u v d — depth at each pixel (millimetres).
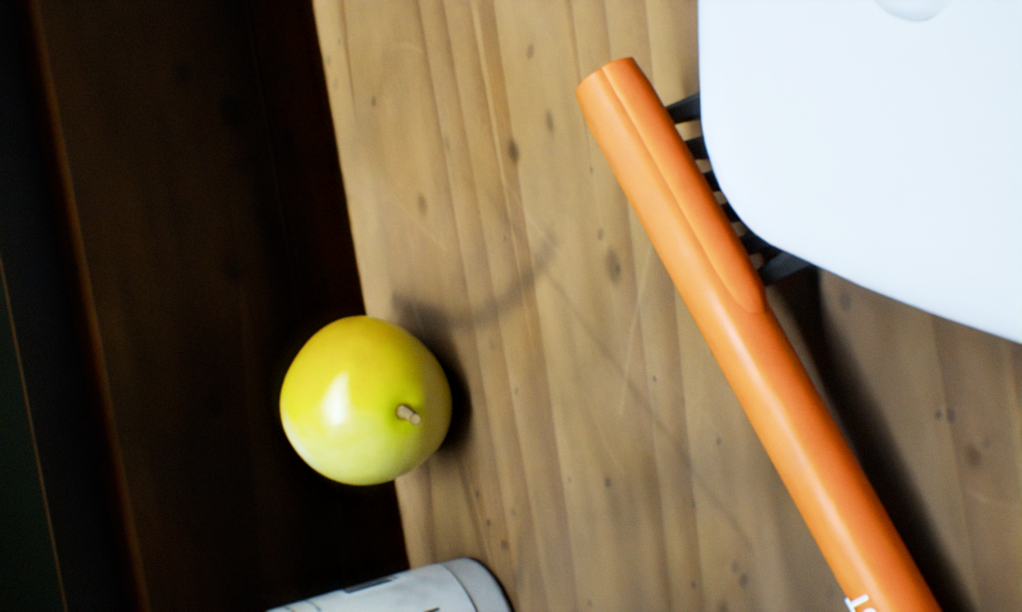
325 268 547
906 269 272
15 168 551
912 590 314
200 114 550
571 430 435
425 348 477
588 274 415
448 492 501
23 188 553
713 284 329
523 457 459
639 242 394
